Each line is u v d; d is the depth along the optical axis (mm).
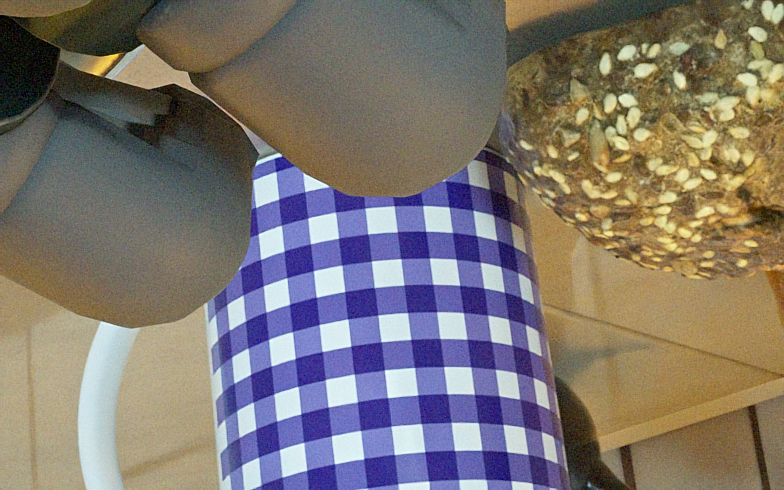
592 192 424
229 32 101
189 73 107
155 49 104
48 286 113
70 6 97
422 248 452
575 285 577
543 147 421
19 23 103
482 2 109
